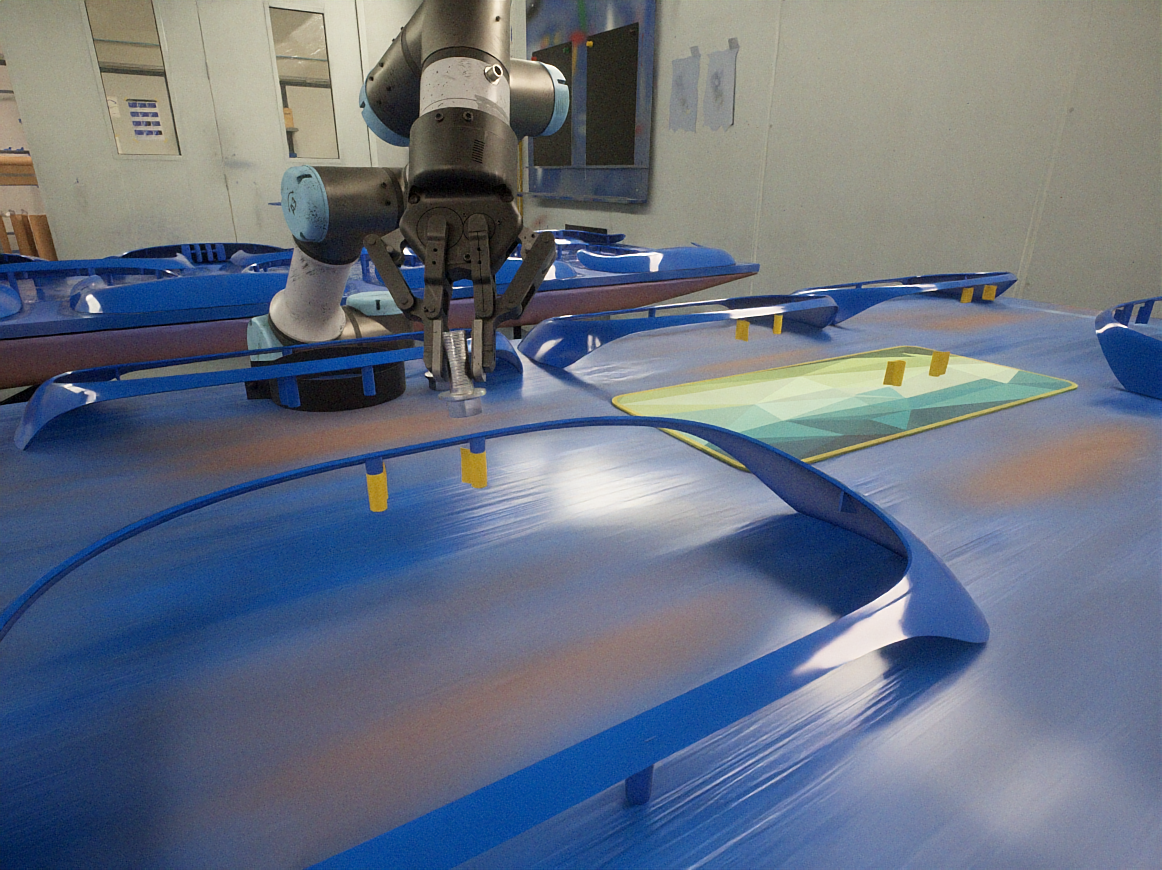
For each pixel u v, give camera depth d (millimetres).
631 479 483
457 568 372
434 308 442
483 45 459
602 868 211
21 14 3684
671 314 3220
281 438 551
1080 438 568
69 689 282
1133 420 612
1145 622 332
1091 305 1781
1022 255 1894
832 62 2273
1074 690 287
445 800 234
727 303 1030
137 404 628
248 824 224
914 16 2021
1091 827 226
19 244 5891
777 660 256
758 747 257
